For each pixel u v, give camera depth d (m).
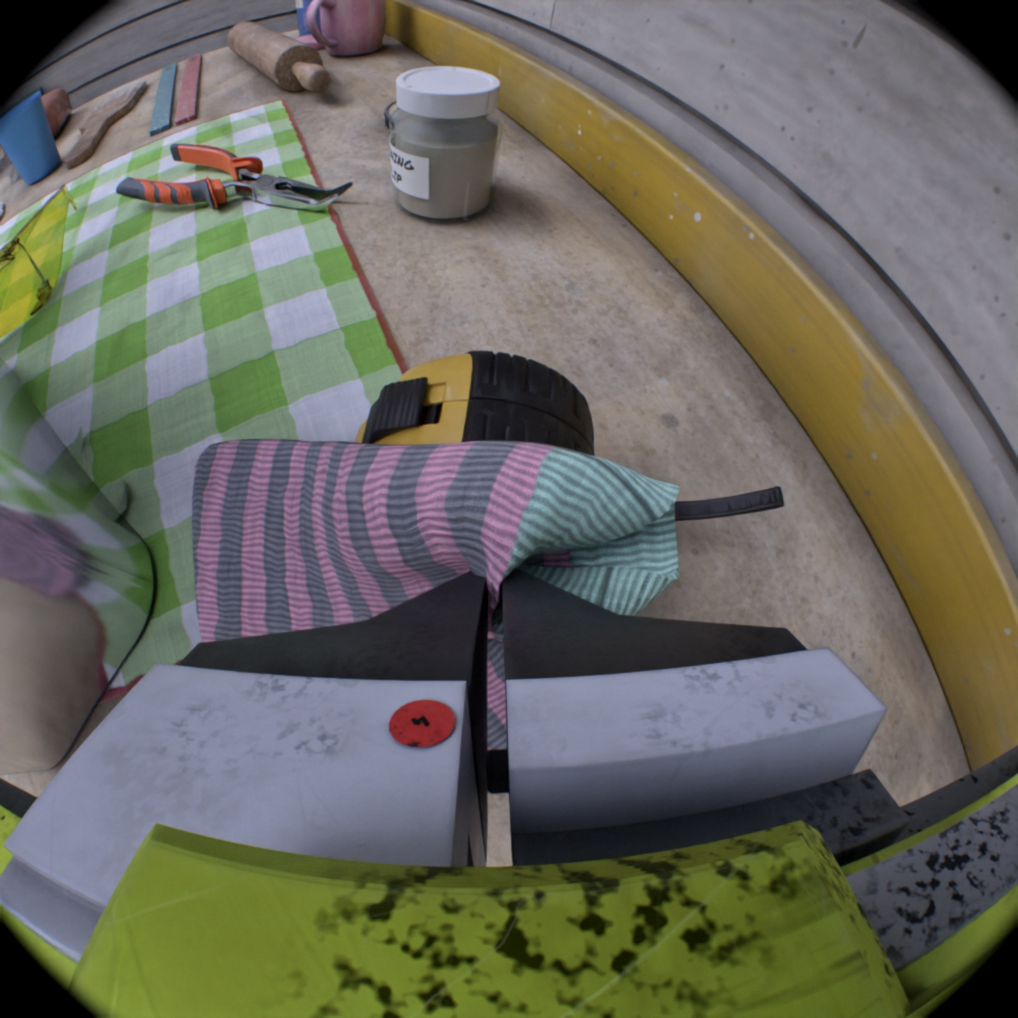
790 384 0.209
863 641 0.173
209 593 0.132
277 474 0.139
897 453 0.165
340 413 0.179
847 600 0.180
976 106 0.069
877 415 0.168
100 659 0.115
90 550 0.106
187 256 0.206
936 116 0.088
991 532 0.136
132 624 0.126
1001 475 0.131
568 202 0.262
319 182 0.243
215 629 0.129
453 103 0.168
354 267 0.213
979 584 0.140
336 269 0.211
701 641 0.050
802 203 0.172
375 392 0.185
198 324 0.188
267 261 0.209
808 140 0.147
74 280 0.192
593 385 0.202
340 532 0.114
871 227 0.144
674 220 0.227
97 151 0.262
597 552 0.119
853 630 0.175
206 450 0.142
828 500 0.199
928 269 0.130
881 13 0.073
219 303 0.195
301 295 0.202
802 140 0.149
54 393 0.163
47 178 0.244
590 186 0.275
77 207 0.222
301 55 0.277
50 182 0.241
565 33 0.226
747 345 0.225
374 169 0.255
